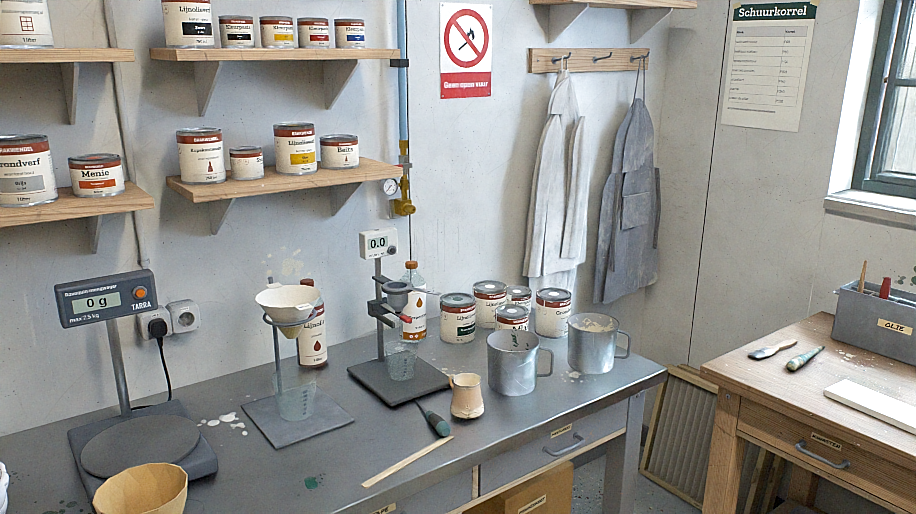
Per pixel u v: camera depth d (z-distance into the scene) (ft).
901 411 5.444
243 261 5.995
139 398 5.696
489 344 5.748
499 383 5.770
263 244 6.069
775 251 8.024
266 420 5.326
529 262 7.734
